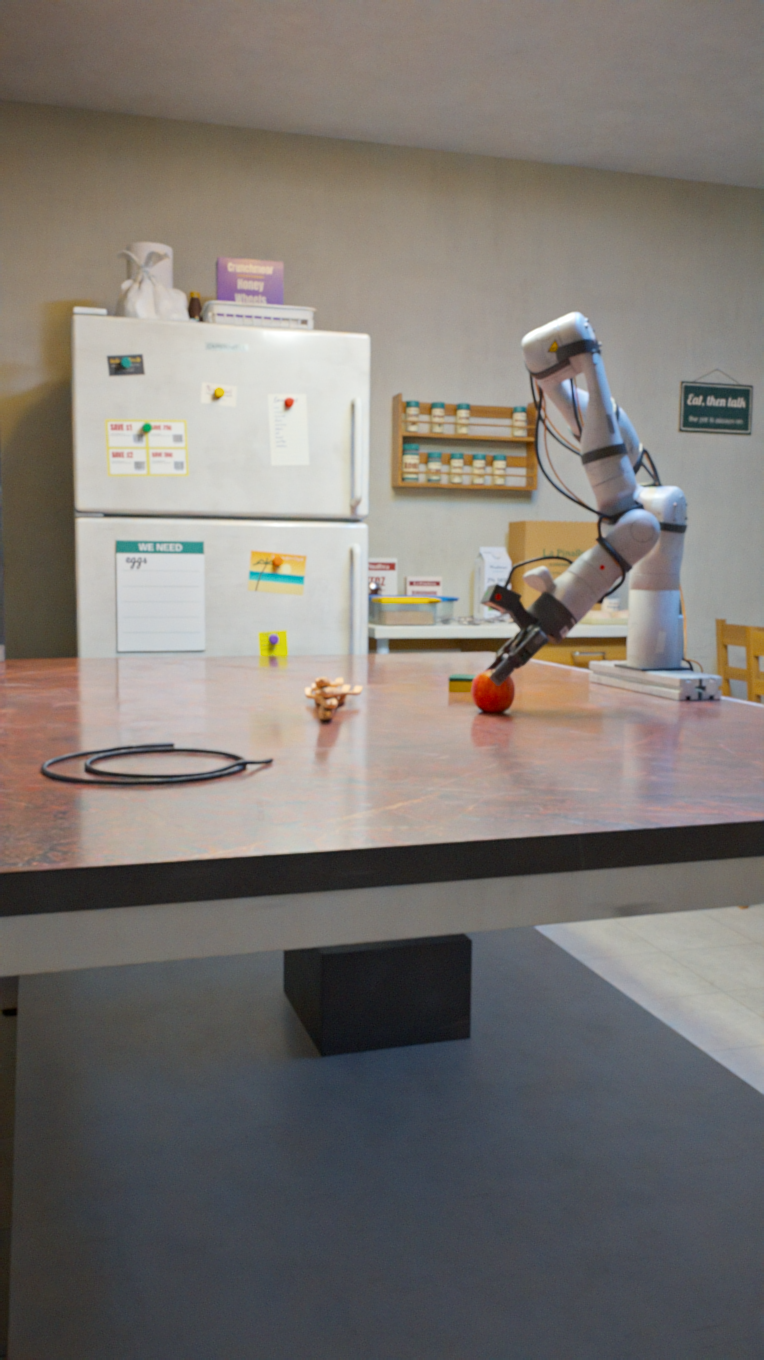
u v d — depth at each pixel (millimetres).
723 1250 1375
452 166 3713
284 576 2924
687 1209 1462
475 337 3797
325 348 2890
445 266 3743
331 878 899
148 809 1036
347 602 2977
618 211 3889
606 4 2723
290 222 3589
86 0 2729
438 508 3826
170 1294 1281
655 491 2033
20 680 2148
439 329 3760
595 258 3885
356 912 919
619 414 1868
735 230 4019
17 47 2983
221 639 2896
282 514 2909
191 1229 1407
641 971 2985
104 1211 1444
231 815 1015
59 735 1472
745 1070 2399
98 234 3435
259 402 2859
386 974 1925
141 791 1117
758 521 4170
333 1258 1351
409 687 2098
